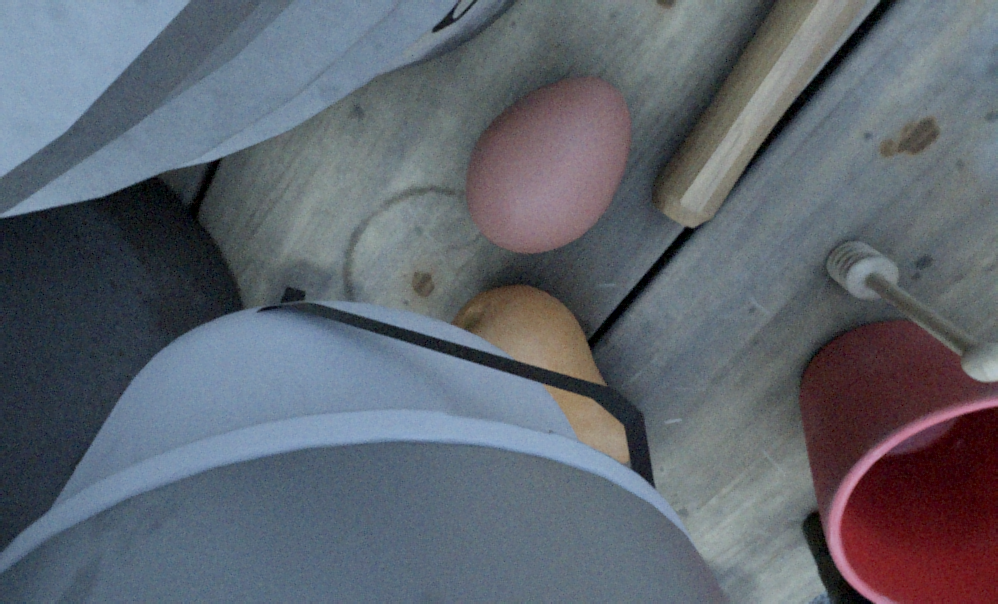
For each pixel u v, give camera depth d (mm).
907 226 268
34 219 227
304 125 285
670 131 265
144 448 64
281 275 317
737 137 230
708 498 337
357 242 305
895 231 270
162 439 64
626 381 316
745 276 286
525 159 222
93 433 220
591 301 301
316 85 106
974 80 243
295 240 309
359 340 84
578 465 53
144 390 77
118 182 88
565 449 54
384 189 292
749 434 318
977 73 242
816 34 211
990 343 179
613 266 292
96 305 231
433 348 73
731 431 319
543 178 222
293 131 287
